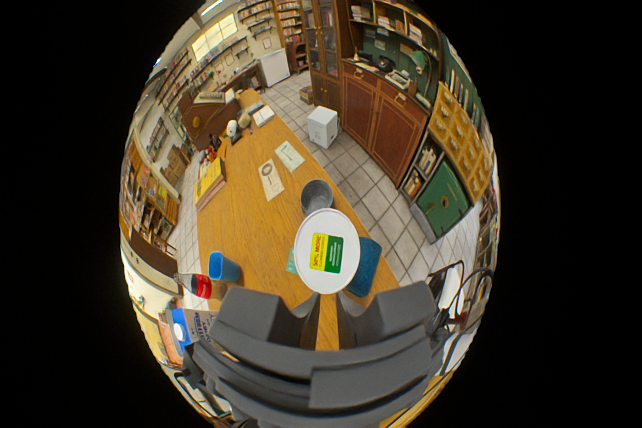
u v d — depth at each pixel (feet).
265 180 1.592
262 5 3.905
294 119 7.185
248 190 1.588
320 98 6.489
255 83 9.120
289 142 1.780
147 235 3.606
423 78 1.950
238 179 1.702
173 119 5.905
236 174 1.751
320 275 0.397
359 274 0.842
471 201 1.216
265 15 5.319
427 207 3.184
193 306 3.958
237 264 1.254
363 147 5.500
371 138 4.640
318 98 6.652
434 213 2.923
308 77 9.842
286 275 1.152
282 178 1.557
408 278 3.372
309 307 0.255
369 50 3.166
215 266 1.023
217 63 6.354
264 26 6.199
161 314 2.849
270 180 1.577
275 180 1.562
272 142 1.851
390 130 3.583
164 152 6.621
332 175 5.278
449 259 2.984
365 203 4.626
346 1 1.472
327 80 5.090
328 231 0.420
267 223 1.373
